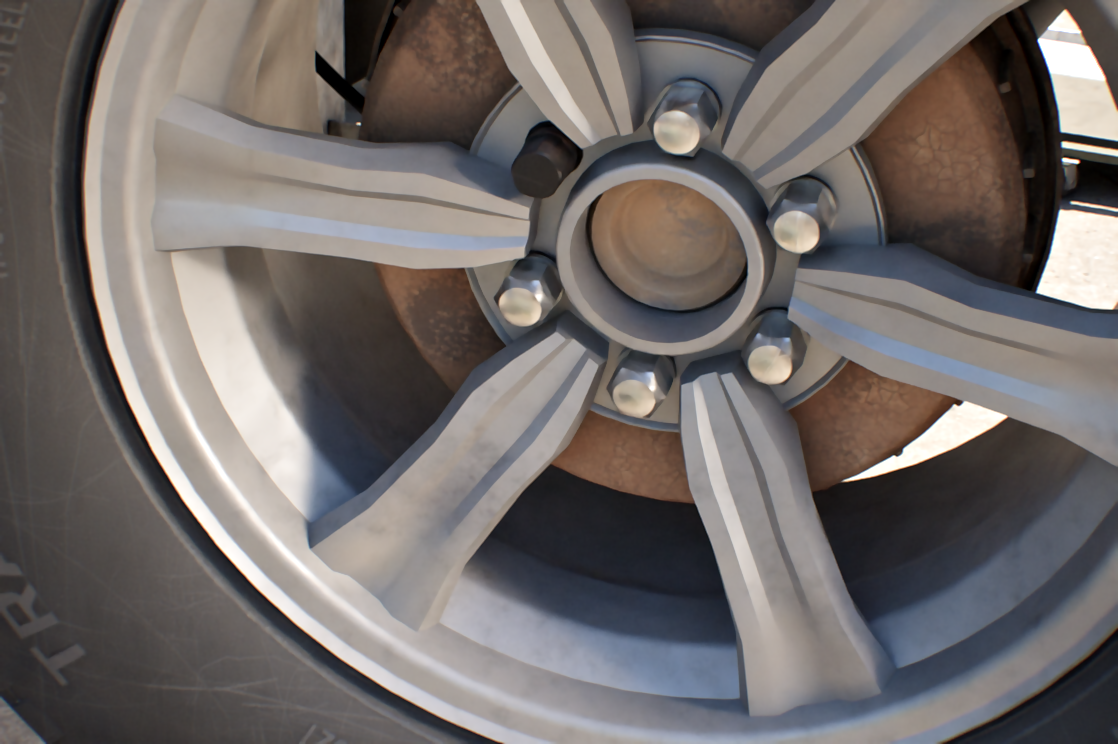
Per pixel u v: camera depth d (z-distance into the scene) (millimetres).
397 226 726
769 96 662
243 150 711
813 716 761
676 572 866
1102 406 675
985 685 722
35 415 747
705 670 795
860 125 655
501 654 806
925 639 756
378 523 780
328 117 3479
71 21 671
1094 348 662
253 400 786
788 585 753
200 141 710
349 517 784
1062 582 708
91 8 670
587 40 667
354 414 849
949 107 688
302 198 723
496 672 797
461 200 714
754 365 716
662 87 700
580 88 684
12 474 757
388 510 777
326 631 790
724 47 684
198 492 771
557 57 678
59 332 738
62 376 745
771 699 769
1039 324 666
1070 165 3497
